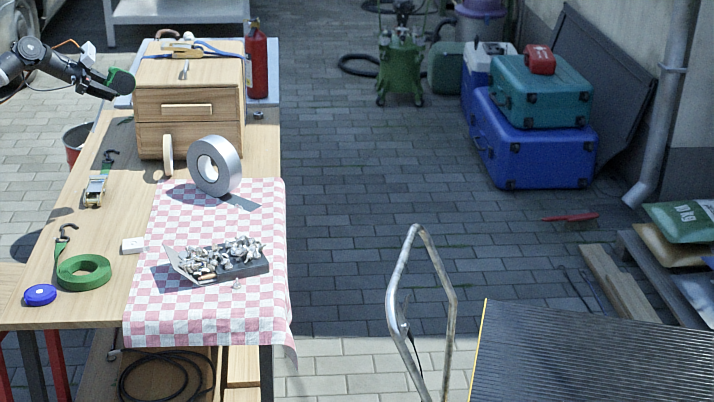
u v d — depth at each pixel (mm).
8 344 2874
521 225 3701
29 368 1829
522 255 3476
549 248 3531
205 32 6163
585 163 3940
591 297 3213
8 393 1875
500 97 4080
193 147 2222
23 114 4703
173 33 3709
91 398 2209
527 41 5711
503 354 1882
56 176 4024
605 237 3623
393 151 4366
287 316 1903
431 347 2918
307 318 3053
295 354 1799
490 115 4095
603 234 3646
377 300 3165
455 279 3304
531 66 3964
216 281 1886
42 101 4884
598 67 4309
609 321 2003
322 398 2673
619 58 4078
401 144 4448
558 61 4148
